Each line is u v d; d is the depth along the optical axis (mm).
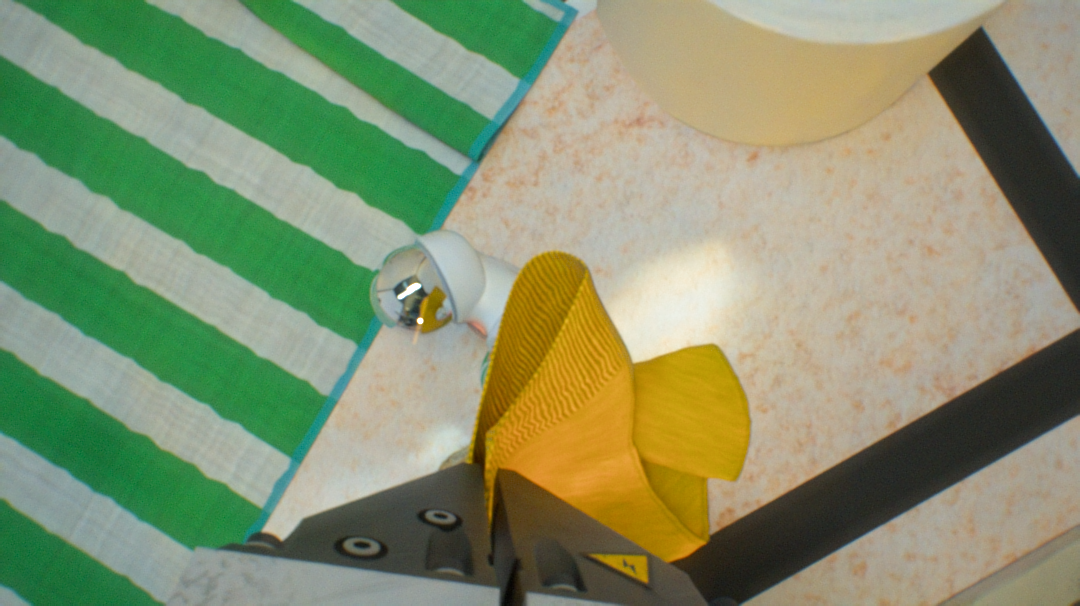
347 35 320
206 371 327
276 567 100
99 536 325
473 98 320
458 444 320
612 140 325
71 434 328
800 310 316
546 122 327
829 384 313
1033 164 314
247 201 331
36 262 335
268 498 322
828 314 315
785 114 280
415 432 321
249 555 100
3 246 336
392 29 325
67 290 333
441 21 330
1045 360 309
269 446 323
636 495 304
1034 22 319
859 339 314
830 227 317
